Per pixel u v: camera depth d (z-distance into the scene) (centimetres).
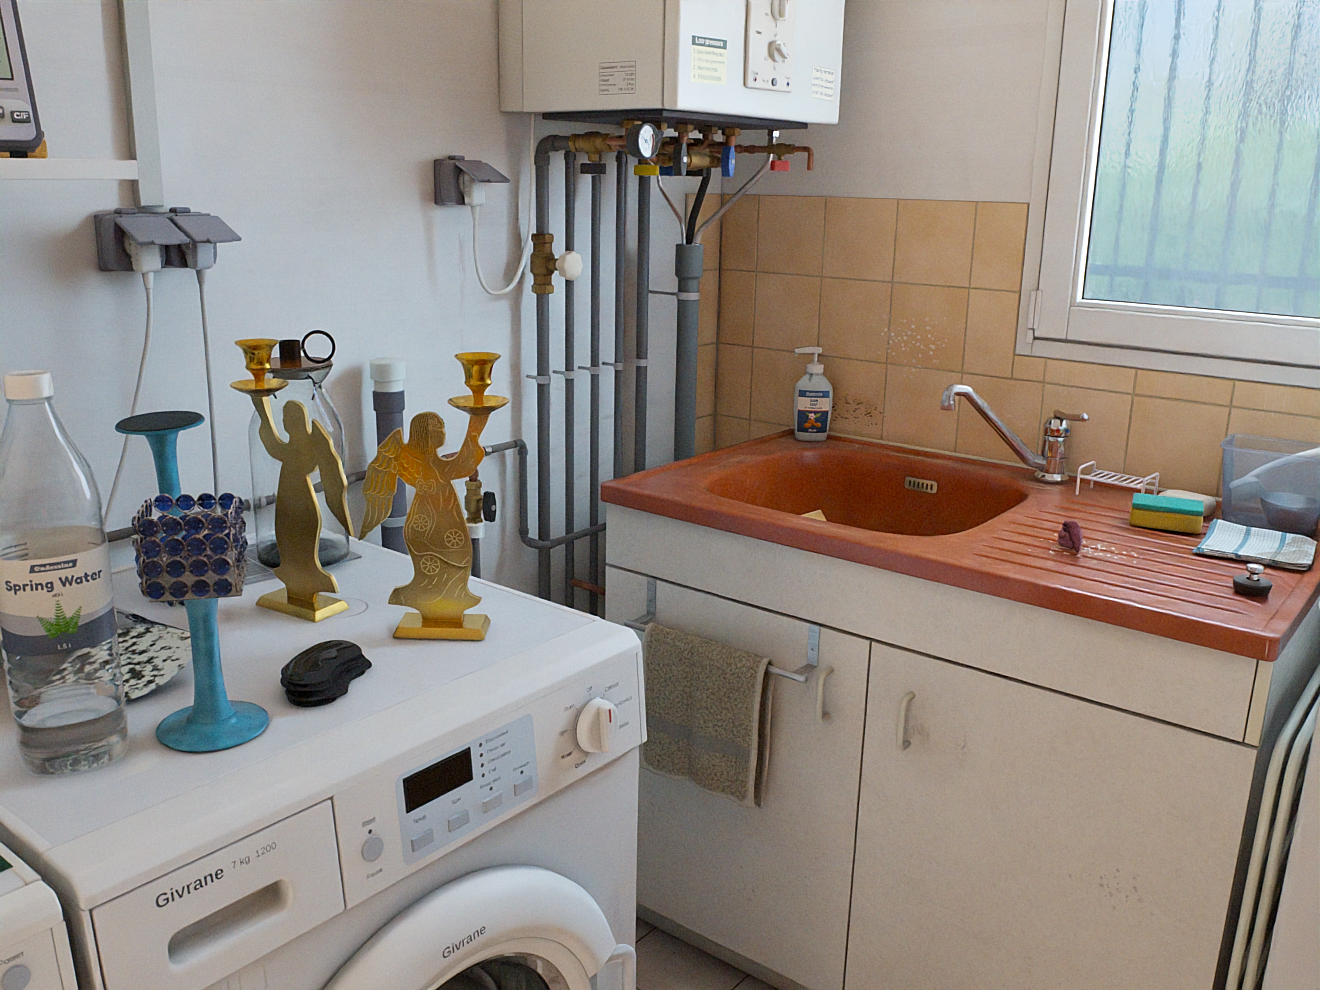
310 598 124.1
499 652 114.6
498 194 184.0
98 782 88.4
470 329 184.6
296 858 89.3
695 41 159.3
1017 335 197.1
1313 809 116.9
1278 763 129.4
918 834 161.8
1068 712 144.1
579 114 173.2
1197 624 130.4
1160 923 141.8
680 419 214.8
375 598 128.5
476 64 175.6
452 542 116.8
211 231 137.5
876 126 206.7
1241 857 137.1
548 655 114.1
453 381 183.8
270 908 89.3
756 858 181.9
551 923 109.9
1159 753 137.8
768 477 206.8
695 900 192.3
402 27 163.7
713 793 176.6
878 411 217.1
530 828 112.0
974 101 194.6
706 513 172.4
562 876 113.8
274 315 156.1
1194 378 180.5
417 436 113.9
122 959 78.6
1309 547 155.6
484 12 174.9
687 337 210.4
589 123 197.4
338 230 161.7
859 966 173.1
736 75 168.1
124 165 106.6
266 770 90.9
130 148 136.1
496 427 193.2
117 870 78.3
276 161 152.0
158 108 138.2
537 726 109.6
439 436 113.9
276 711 101.0
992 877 155.7
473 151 178.3
